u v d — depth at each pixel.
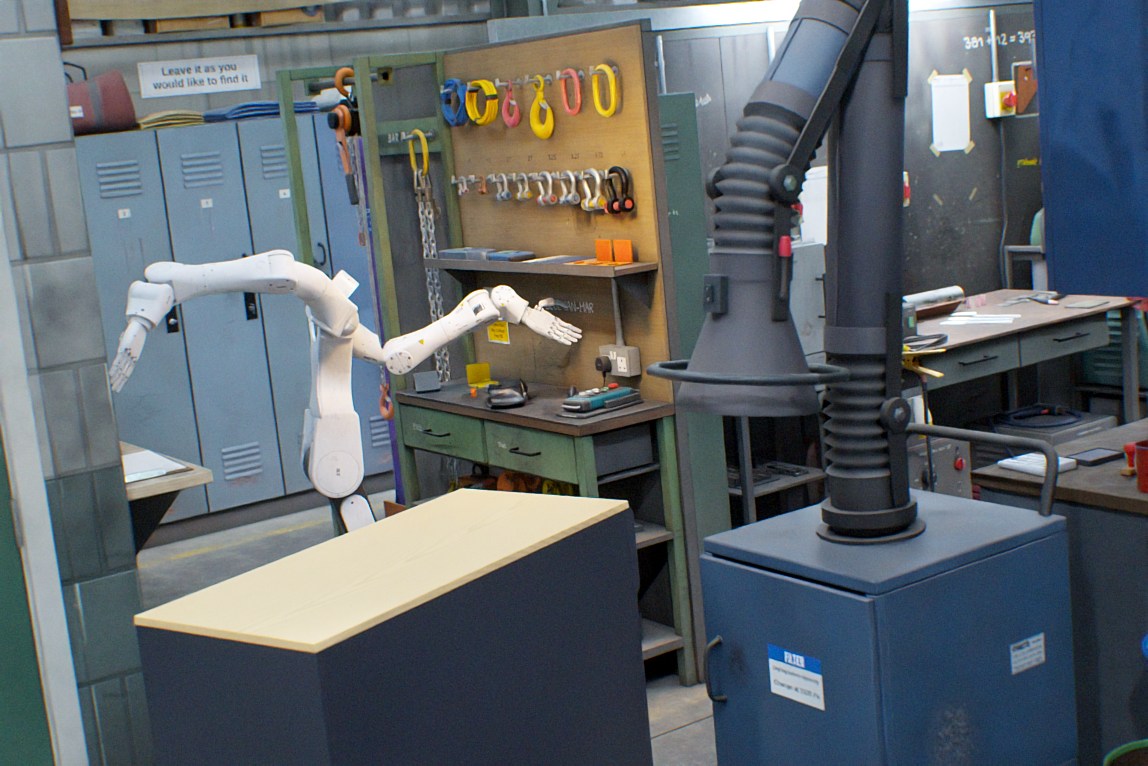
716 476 5.440
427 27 8.449
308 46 8.080
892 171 3.183
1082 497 3.370
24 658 3.399
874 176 3.172
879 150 3.167
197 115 7.383
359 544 3.513
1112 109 3.169
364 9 8.504
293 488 7.725
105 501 3.469
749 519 5.473
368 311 7.873
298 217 5.963
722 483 5.457
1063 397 6.763
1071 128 3.255
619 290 4.965
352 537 3.579
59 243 3.369
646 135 4.724
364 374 7.889
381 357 5.070
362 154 5.992
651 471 4.999
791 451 6.274
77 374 3.414
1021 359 5.872
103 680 3.500
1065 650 3.329
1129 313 6.199
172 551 7.293
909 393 5.548
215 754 3.085
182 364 7.362
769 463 5.894
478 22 8.619
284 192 7.574
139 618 3.139
